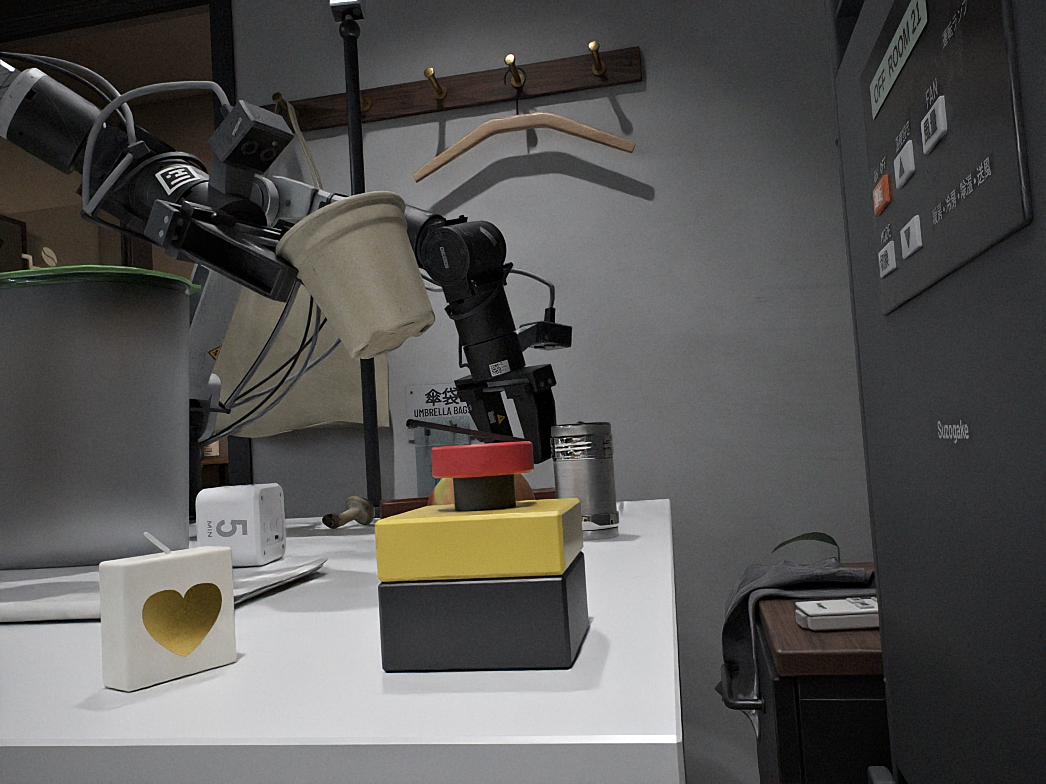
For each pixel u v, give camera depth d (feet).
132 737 0.810
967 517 1.343
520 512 0.979
